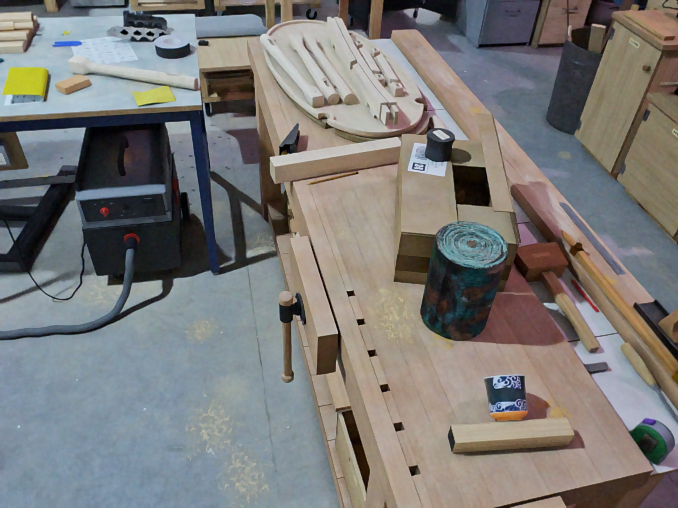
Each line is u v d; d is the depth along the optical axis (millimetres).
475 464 1129
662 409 1285
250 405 2222
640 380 1342
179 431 2128
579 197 3335
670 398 1305
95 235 2443
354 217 1685
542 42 4863
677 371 1290
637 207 3287
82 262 2754
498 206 1329
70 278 2680
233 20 3864
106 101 2129
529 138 3805
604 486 1132
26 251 2730
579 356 1386
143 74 2219
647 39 2979
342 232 1633
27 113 2041
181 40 2451
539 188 1835
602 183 3452
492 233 1290
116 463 2026
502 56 4771
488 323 1402
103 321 2463
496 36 4818
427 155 1620
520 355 1334
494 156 1487
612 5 5120
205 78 3620
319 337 1352
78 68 2253
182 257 2818
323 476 2023
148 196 2371
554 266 1542
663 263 2939
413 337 1360
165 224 2479
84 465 2015
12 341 2398
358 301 1438
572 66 3622
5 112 2040
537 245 1586
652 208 3101
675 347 1344
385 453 1138
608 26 5268
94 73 2292
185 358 2372
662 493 2031
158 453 2060
